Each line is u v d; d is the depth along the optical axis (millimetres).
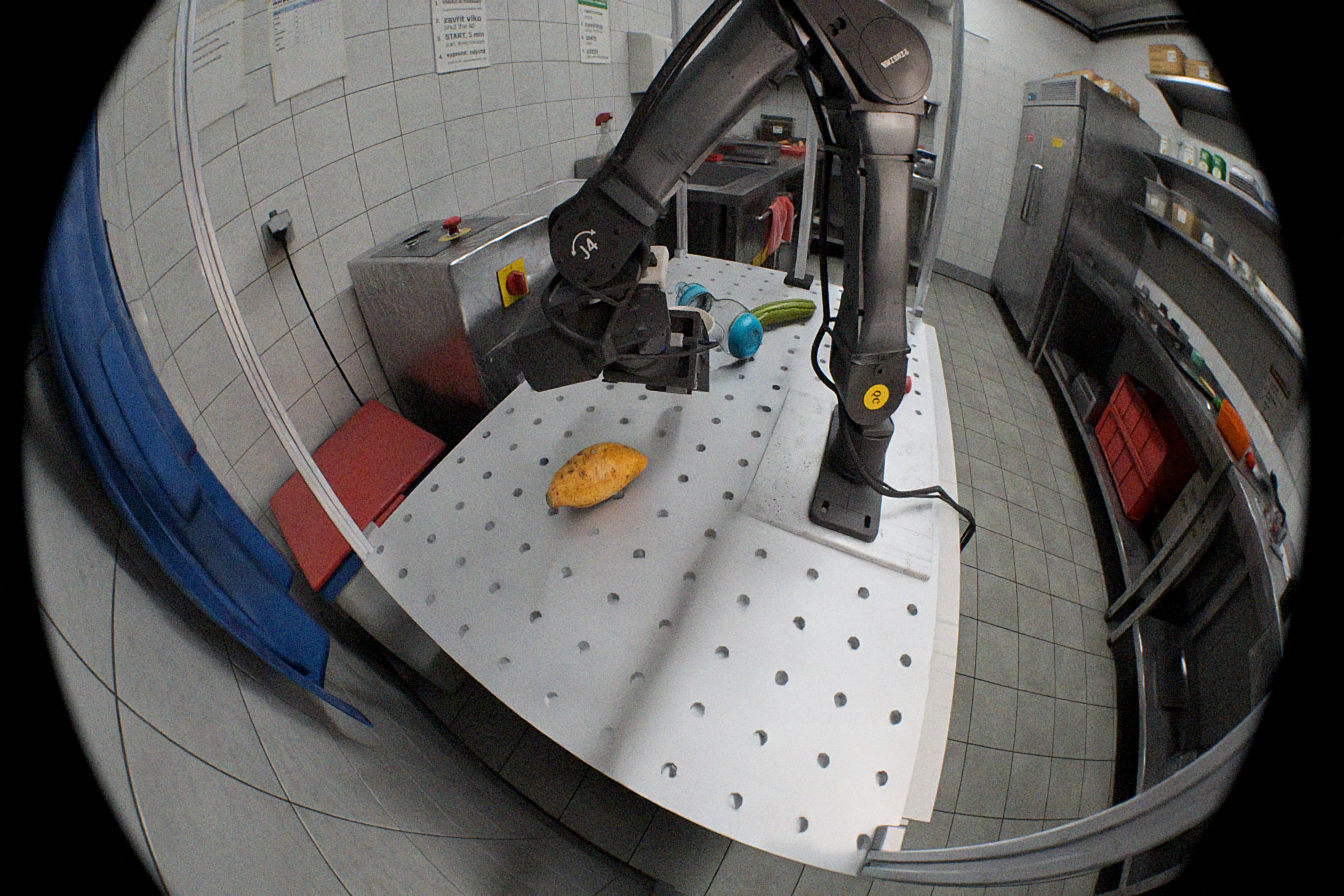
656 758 256
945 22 1737
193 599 126
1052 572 1080
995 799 617
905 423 503
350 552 590
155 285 271
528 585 363
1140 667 537
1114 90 679
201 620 159
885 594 338
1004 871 64
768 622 331
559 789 811
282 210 536
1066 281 1606
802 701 280
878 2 137
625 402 549
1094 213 1278
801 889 598
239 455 582
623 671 307
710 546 390
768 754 253
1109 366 1644
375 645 1044
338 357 812
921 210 2927
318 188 603
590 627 334
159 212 220
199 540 171
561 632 330
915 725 248
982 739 761
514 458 482
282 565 370
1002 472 1471
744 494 433
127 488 83
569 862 482
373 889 113
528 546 400
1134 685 612
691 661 311
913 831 639
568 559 383
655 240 1195
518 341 321
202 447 441
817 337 375
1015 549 1189
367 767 283
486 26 787
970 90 2041
